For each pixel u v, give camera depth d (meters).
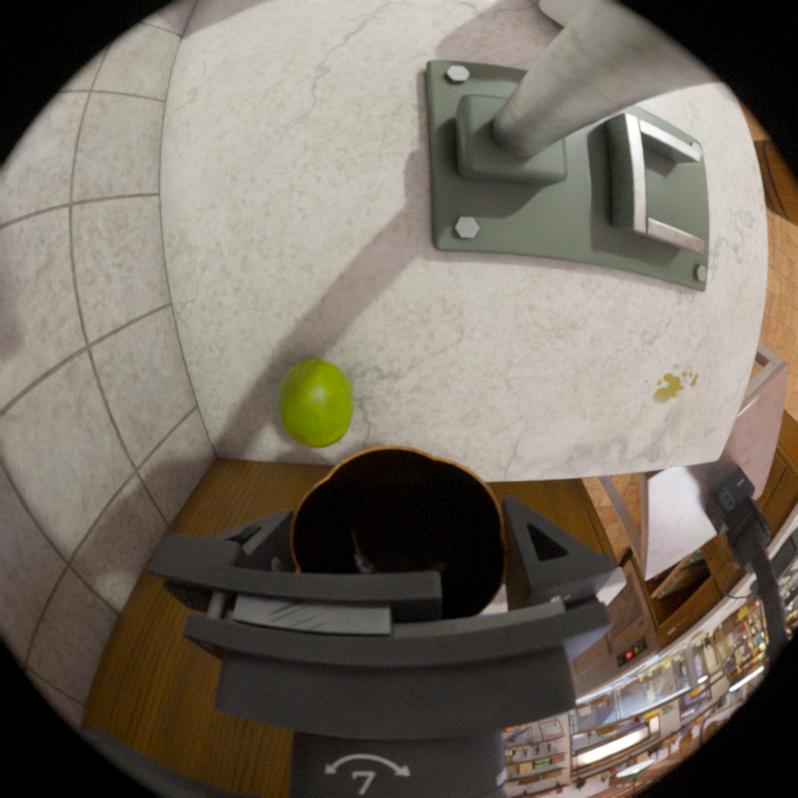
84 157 0.086
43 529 0.093
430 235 0.203
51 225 0.085
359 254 0.213
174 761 0.052
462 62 0.122
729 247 0.156
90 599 0.116
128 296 0.180
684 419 0.251
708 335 0.205
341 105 0.156
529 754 2.459
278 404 0.227
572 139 0.142
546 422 0.266
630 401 0.249
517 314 0.224
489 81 0.129
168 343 0.237
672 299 0.198
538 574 0.089
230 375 0.267
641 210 0.136
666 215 0.154
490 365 0.246
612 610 1.668
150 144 0.146
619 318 0.215
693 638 0.766
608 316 0.215
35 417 0.100
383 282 0.222
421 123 0.162
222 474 0.290
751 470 0.363
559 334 0.228
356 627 0.063
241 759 0.074
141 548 0.187
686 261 0.167
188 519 0.236
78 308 0.131
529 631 0.054
